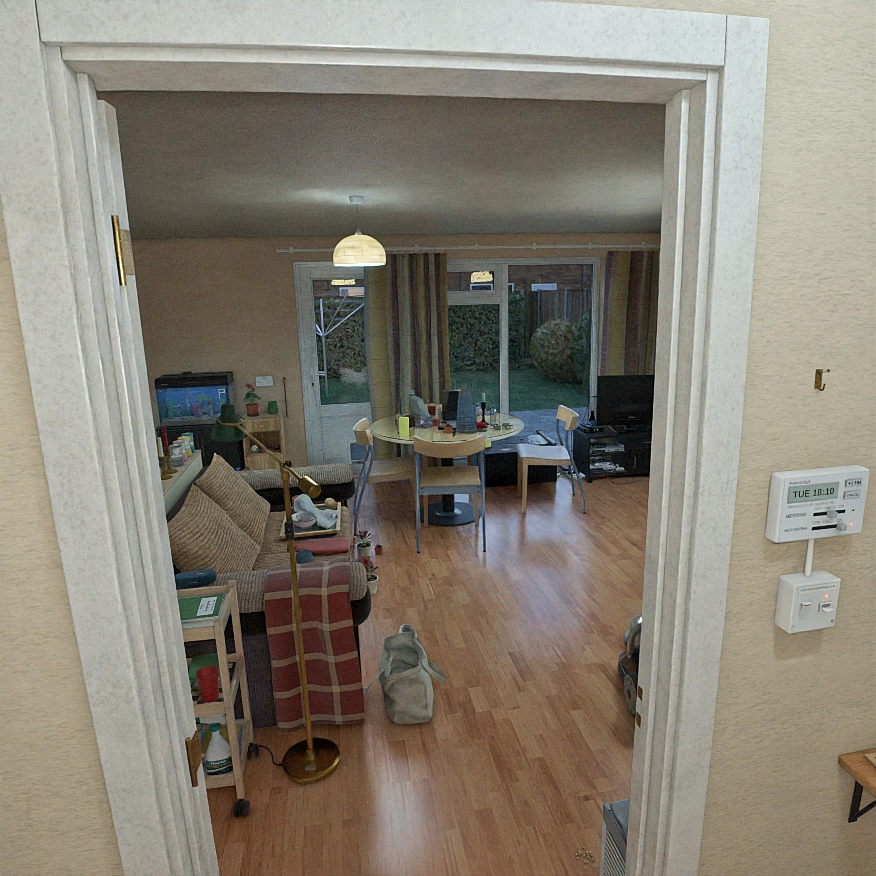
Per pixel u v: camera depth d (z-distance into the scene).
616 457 5.808
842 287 0.856
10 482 0.714
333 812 2.031
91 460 0.711
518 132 2.121
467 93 0.795
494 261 5.768
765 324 0.847
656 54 0.727
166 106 1.710
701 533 0.882
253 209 3.697
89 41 0.622
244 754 2.099
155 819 0.825
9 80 0.615
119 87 0.723
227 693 1.926
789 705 1.006
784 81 0.777
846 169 0.819
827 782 1.064
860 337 0.879
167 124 1.883
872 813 1.105
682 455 0.878
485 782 2.144
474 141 2.232
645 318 5.793
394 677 2.414
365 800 2.078
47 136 0.632
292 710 2.299
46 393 0.686
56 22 0.612
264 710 2.376
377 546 4.105
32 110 0.625
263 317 5.382
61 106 0.641
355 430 4.433
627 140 2.263
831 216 0.830
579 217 4.554
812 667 0.998
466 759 2.257
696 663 0.932
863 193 0.831
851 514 0.909
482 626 3.181
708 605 0.912
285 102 1.721
